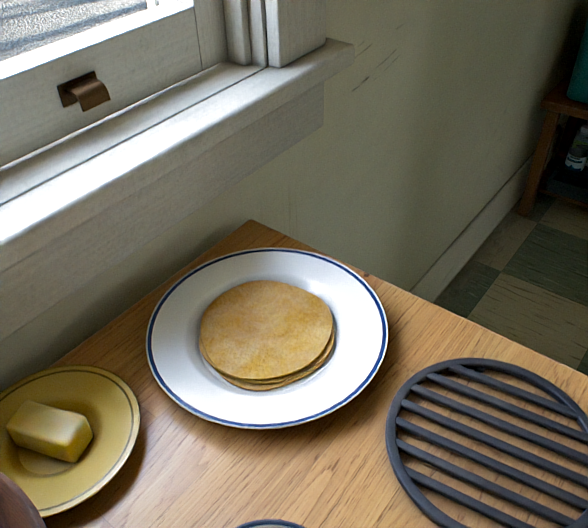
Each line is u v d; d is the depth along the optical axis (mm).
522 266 1778
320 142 858
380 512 451
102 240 570
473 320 1614
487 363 543
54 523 451
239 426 487
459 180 1467
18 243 458
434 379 532
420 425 508
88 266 569
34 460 486
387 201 1149
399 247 1310
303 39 695
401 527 441
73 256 549
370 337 561
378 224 1159
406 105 1044
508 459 481
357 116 916
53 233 481
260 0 640
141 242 615
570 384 537
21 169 528
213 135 591
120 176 517
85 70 557
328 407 499
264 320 591
